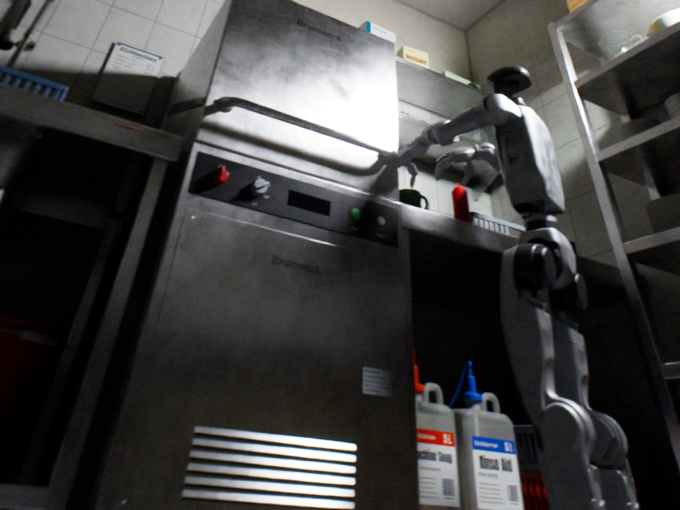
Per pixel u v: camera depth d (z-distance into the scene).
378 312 1.304
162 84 2.220
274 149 1.440
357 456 1.097
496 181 2.771
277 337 1.157
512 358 1.135
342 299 1.279
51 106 1.252
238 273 1.196
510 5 3.248
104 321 1.080
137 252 1.184
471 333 2.241
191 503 0.928
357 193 1.483
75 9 2.228
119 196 1.651
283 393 1.099
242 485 0.975
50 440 1.425
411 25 3.327
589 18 2.245
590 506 0.928
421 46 3.250
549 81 2.708
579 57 2.592
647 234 1.972
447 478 1.282
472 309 2.292
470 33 3.515
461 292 2.141
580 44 2.378
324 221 1.378
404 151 1.730
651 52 1.893
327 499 1.028
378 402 1.180
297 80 1.624
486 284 2.032
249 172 1.356
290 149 1.465
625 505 1.062
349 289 1.303
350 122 1.629
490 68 3.187
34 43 2.045
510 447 1.403
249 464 1.000
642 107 2.160
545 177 1.400
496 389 2.146
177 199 1.232
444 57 3.299
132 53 2.219
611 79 2.031
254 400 1.066
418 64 2.817
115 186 1.591
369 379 1.199
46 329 1.177
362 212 1.451
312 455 1.057
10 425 1.084
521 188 1.417
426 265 1.908
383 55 1.888
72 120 1.257
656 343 1.496
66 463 0.931
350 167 1.529
